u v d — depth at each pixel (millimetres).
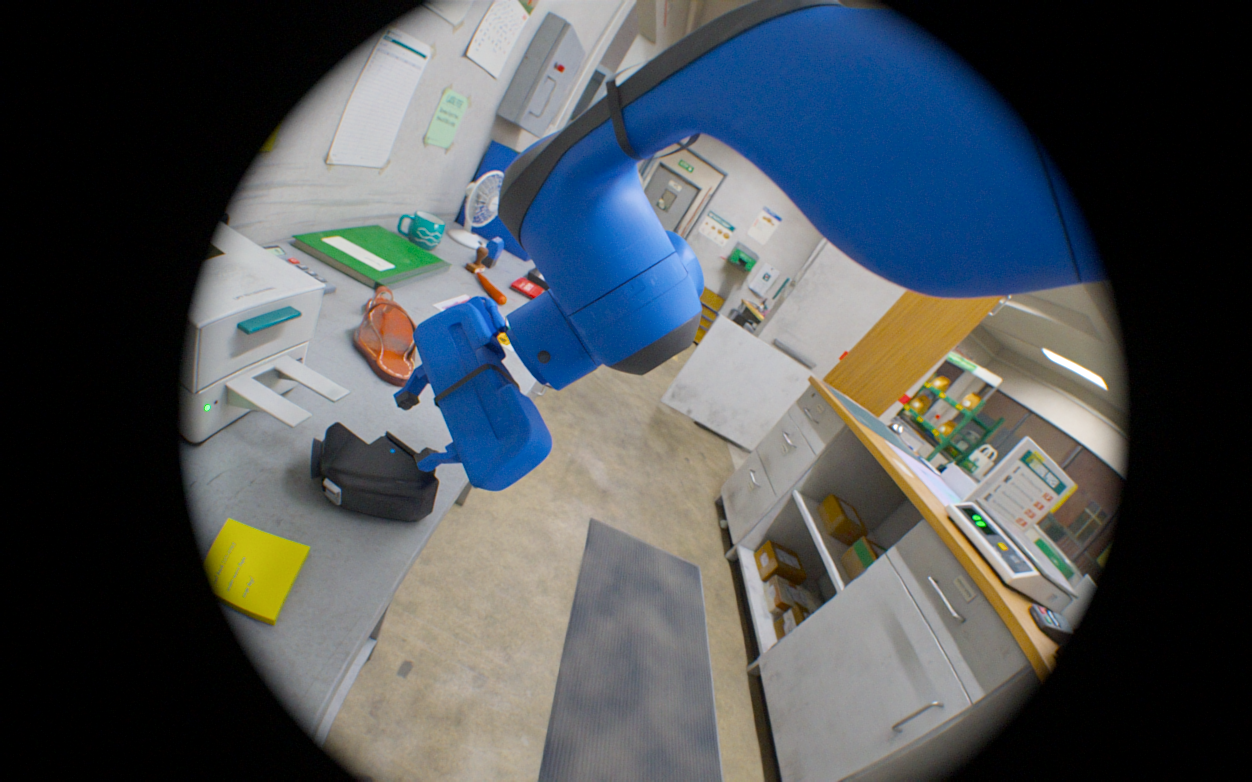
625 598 1472
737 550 1962
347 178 783
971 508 1118
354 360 561
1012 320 5531
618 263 264
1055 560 4548
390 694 842
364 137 753
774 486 1922
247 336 332
